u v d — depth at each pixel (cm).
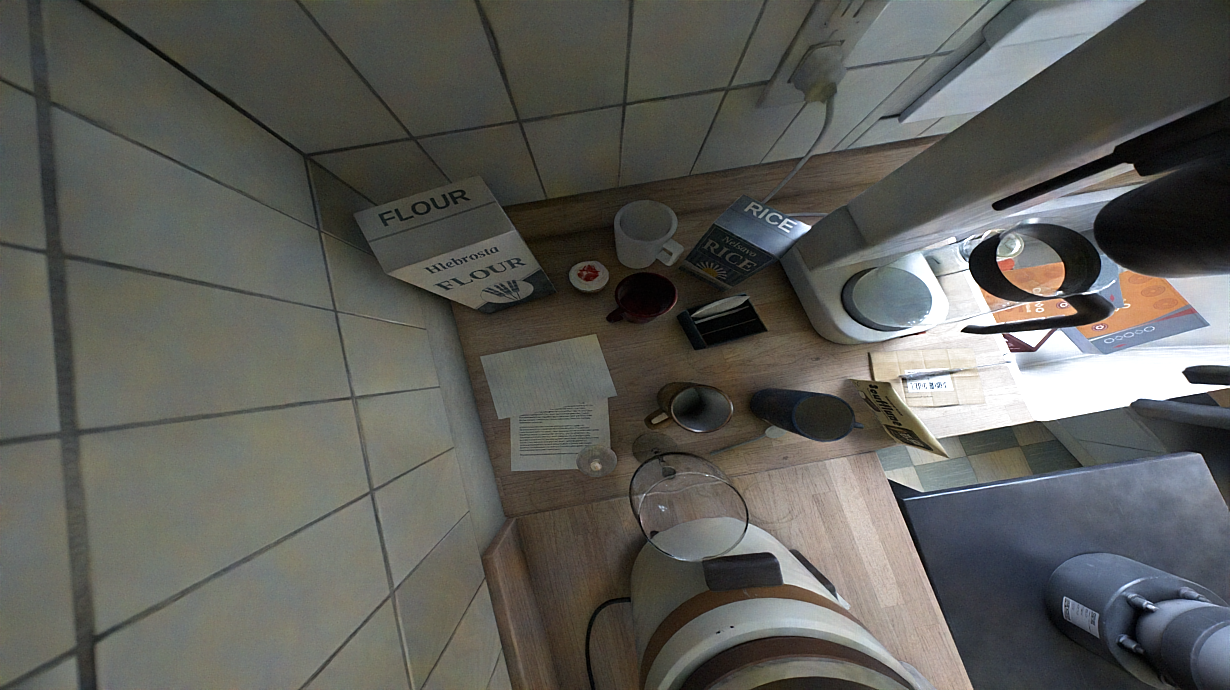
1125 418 103.7
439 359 34.2
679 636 21.9
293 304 18.7
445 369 34.8
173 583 11.0
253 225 17.8
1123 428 105.8
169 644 10.5
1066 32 22.2
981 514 39.2
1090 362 57.5
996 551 38.7
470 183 22.7
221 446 13.4
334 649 15.3
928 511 39.3
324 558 16.1
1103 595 34.4
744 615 21.3
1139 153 14.2
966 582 38.2
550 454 38.4
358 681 15.9
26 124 10.9
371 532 19.2
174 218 14.2
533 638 32.6
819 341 40.0
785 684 27.7
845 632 20.5
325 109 20.0
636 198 36.0
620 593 36.3
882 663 19.4
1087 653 37.1
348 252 24.7
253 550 13.4
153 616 10.3
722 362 39.8
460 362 38.9
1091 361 58.0
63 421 9.9
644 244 31.9
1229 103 12.3
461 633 24.1
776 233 27.8
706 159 32.3
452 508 27.7
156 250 13.3
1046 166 17.0
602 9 17.1
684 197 37.7
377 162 25.1
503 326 40.5
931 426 38.6
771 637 20.6
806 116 28.5
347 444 19.4
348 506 18.2
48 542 9.0
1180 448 100.8
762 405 35.3
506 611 29.4
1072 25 21.7
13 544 8.5
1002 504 39.4
